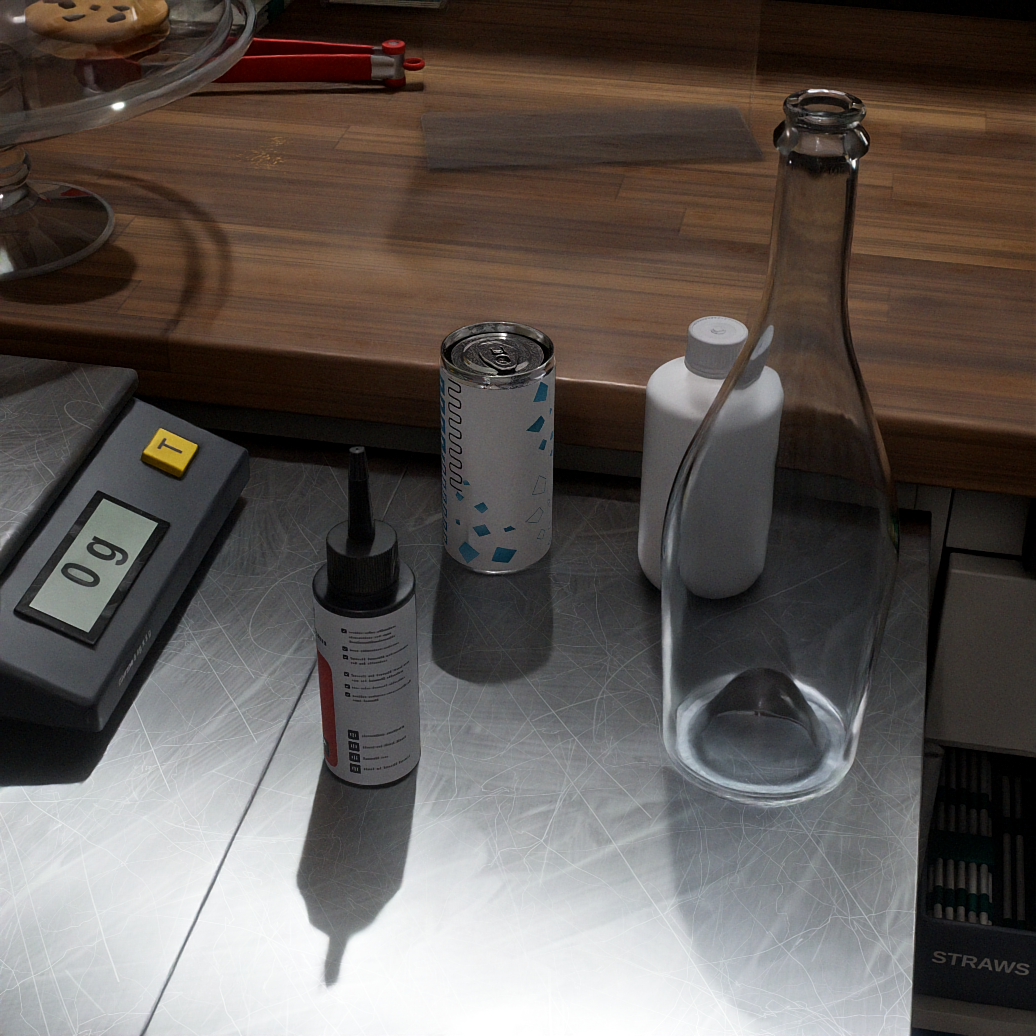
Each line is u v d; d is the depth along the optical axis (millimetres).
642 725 807
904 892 725
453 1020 671
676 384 834
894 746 796
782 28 1388
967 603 982
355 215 1113
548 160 1182
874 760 789
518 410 843
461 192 1141
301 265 1058
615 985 685
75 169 1167
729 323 831
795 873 733
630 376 956
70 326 998
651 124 1232
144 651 826
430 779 777
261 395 994
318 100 1263
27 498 834
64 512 855
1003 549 978
